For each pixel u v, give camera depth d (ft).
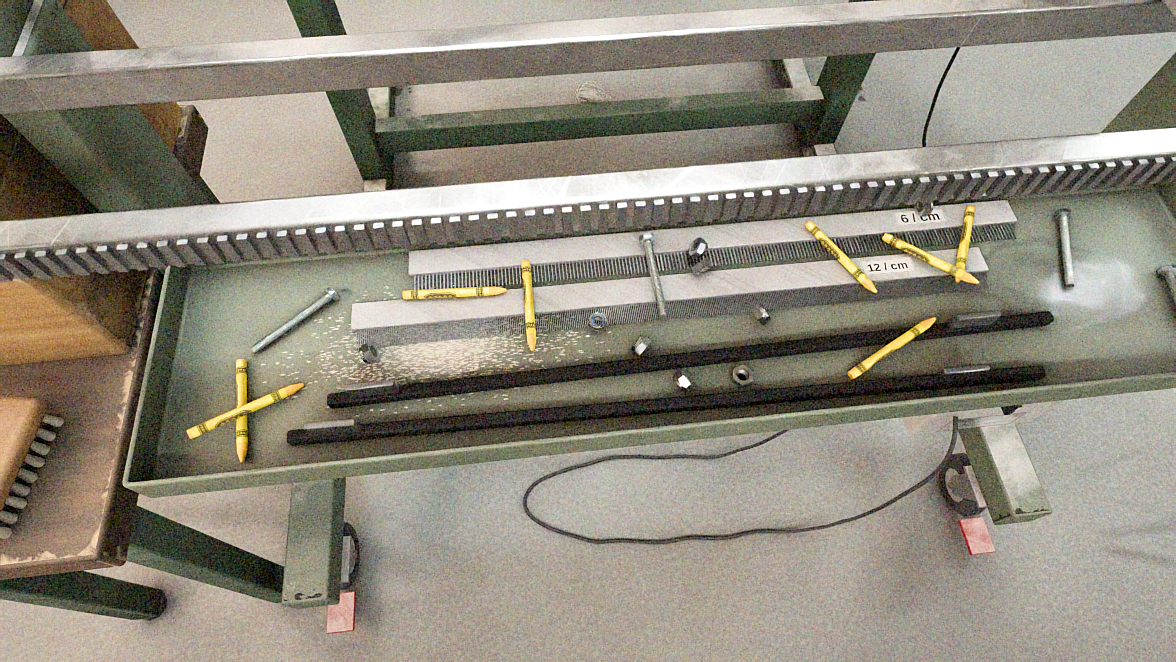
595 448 1.825
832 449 3.914
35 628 3.417
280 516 3.690
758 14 1.145
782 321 2.030
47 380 2.097
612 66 1.166
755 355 1.939
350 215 0.941
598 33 1.117
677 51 1.154
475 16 5.571
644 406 1.856
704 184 0.976
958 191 1.039
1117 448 3.944
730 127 5.051
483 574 3.569
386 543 3.634
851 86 4.309
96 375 2.107
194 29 5.447
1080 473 3.872
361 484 3.778
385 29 5.482
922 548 3.666
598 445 1.806
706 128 4.584
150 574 3.543
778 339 2.002
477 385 1.878
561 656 3.395
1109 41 5.552
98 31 2.135
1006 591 3.571
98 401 2.068
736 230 2.158
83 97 1.098
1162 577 3.616
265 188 4.720
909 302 2.068
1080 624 3.502
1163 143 1.026
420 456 1.720
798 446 3.919
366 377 1.926
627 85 5.235
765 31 1.139
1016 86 5.296
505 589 3.536
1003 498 3.191
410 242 0.995
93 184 1.796
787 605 3.522
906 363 1.973
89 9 2.100
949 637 3.464
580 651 3.407
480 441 1.844
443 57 1.111
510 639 3.427
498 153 4.900
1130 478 3.863
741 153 4.936
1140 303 2.079
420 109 5.086
